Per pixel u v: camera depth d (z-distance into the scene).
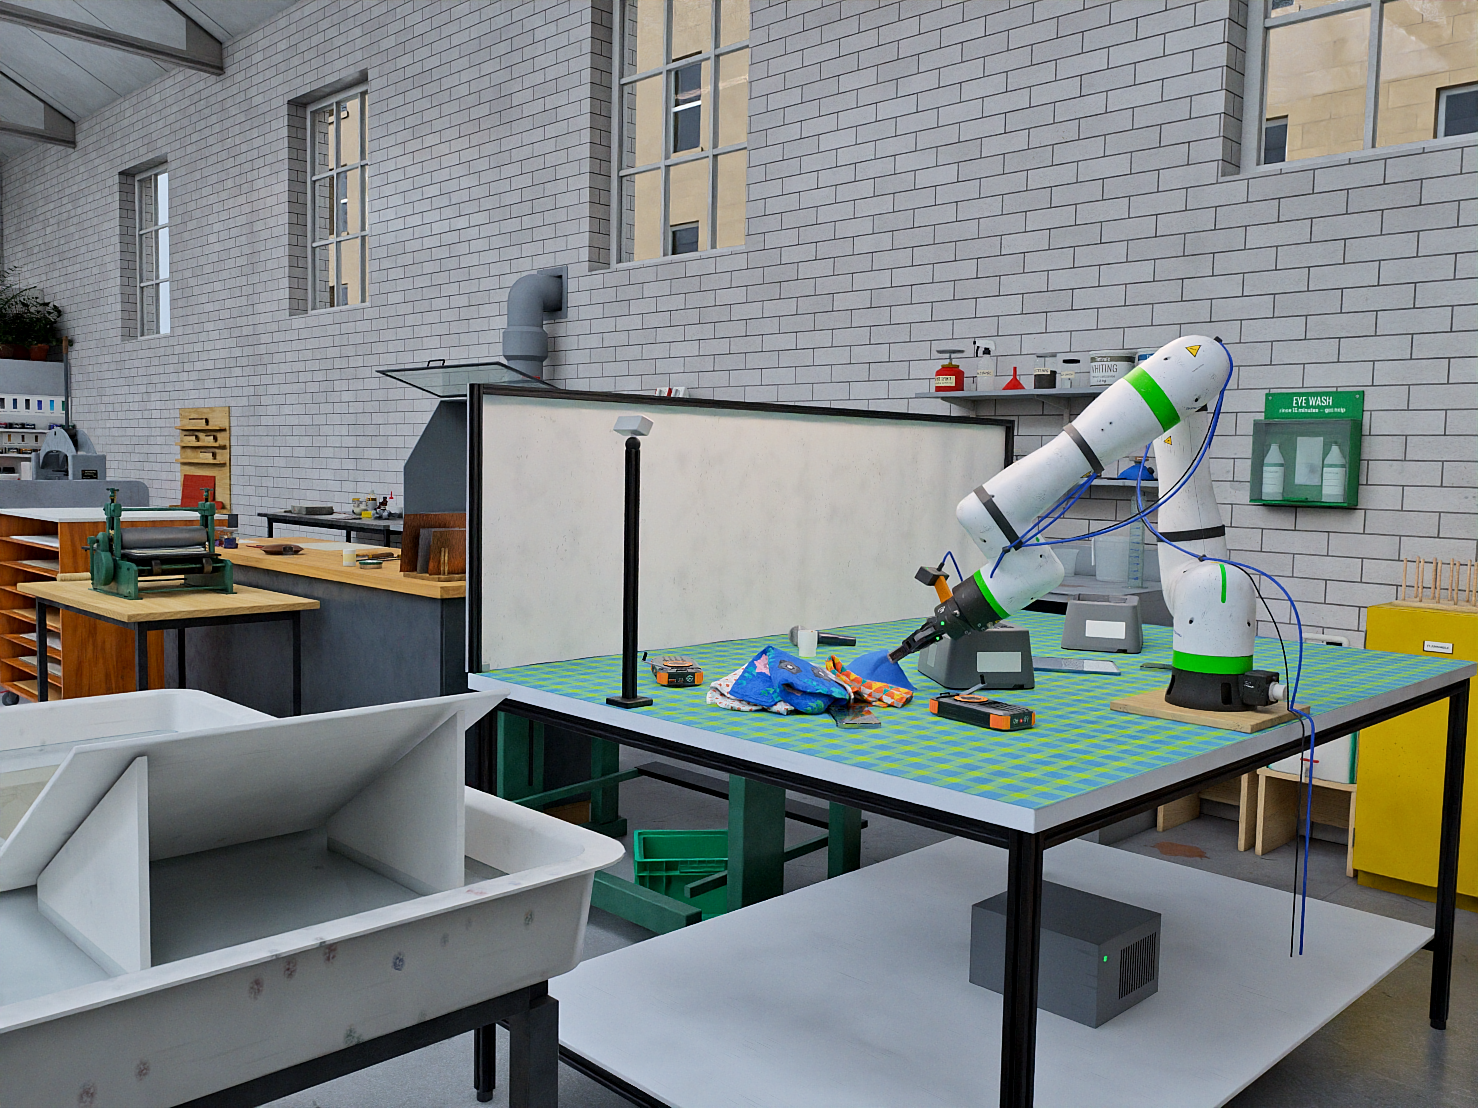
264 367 10.438
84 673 5.678
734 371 6.505
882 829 4.510
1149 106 4.837
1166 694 2.249
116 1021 1.022
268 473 10.463
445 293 8.429
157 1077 1.055
